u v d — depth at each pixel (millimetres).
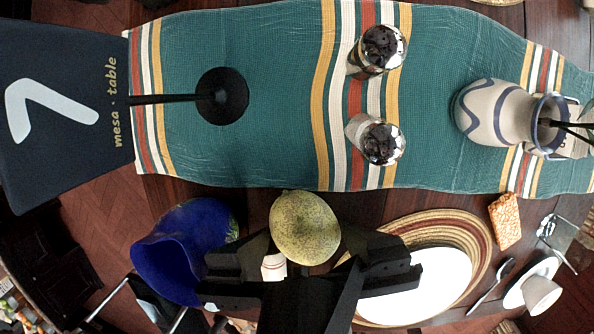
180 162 254
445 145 204
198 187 265
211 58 205
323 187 240
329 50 189
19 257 968
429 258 241
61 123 57
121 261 1629
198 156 247
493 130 130
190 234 173
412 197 232
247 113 222
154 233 167
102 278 1920
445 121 196
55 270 1350
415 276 121
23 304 972
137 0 153
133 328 2439
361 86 197
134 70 217
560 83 144
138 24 196
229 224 222
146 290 846
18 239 993
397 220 241
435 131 201
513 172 199
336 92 203
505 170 200
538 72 150
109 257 1661
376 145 132
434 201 230
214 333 760
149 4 169
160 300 855
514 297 270
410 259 119
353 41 183
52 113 52
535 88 158
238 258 142
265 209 262
